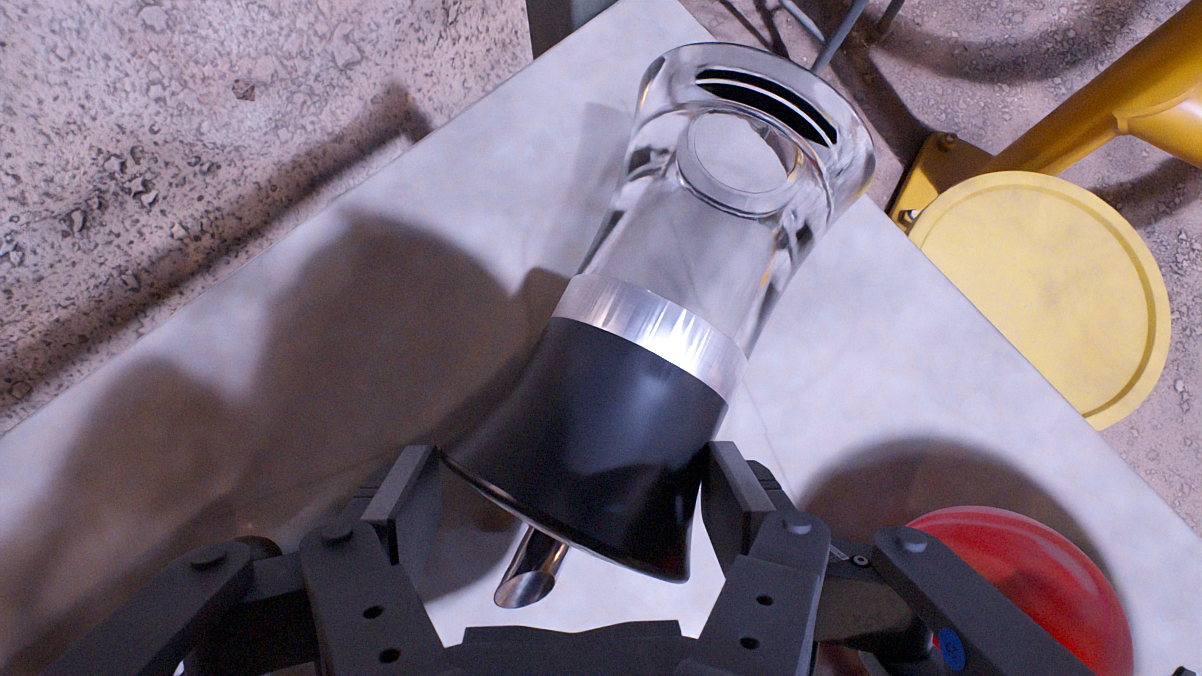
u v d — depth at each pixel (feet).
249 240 2.480
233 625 0.320
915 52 3.898
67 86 1.865
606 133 0.732
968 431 0.674
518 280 0.690
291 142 2.362
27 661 0.592
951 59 3.898
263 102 2.222
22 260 2.019
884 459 0.664
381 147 2.583
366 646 0.246
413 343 0.671
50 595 0.605
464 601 0.618
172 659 0.272
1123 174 3.778
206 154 2.218
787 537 0.356
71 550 0.614
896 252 0.715
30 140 1.872
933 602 0.302
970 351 0.693
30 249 2.021
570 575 0.627
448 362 0.668
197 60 2.044
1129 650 0.466
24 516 0.619
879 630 0.349
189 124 2.122
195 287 2.443
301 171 2.465
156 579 0.311
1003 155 3.113
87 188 2.033
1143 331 2.289
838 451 0.664
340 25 2.250
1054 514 0.659
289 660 0.336
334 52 2.284
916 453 0.667
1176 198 3.757
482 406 0.659
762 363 0.681
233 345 0.663
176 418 0.644
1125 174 3.779
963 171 3.625
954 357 0.691
